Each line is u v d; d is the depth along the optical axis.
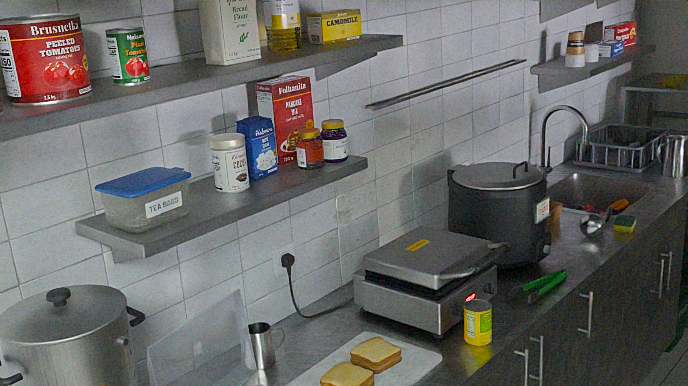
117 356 1.386
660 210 2.893
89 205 1.690
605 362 2.769
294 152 2.009
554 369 2.409
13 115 1.296
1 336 1.326
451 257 2.114
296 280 2.266
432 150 2.710
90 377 1.346
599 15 3.619
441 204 2.819
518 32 3.046
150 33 1.738
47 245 1.629
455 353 2.000
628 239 2.647
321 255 2.334
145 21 1.722
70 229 1.665
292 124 1.986
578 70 3.030
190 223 1.601
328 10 2.178
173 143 1.840
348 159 1.995
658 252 3.039
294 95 1.972
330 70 2.133
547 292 2.301
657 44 4.033
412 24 2.496
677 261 3.266
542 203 2.404
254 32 1.730
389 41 1.990
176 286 1.918
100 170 1.697
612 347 2.801
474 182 2.408
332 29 1.943
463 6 2.710
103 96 1.418
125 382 1.413
